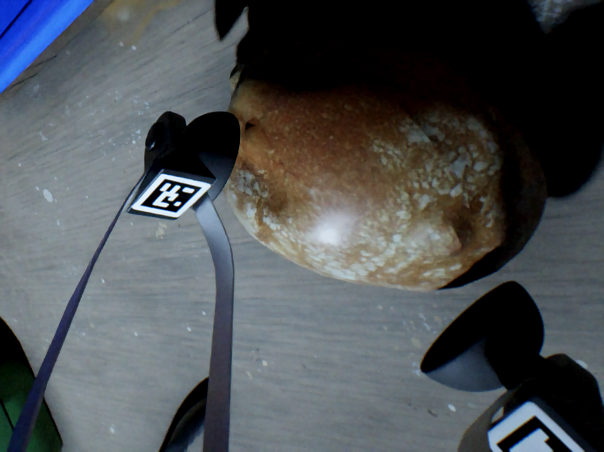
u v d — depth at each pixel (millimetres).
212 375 76
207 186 118
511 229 113
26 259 369
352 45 132
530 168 112
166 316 274
